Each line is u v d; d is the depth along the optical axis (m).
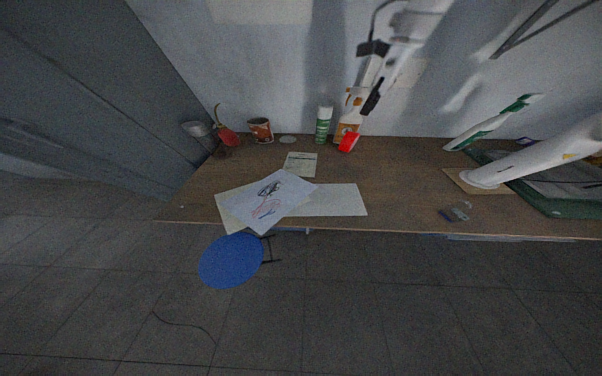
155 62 0.402
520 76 0.444
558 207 0.399
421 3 0.203
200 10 0.342
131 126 0.365
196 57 0.432
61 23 0.250
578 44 0.371
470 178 0.462
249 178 0.485
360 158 0.571
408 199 0.427
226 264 0.553
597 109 0.535
